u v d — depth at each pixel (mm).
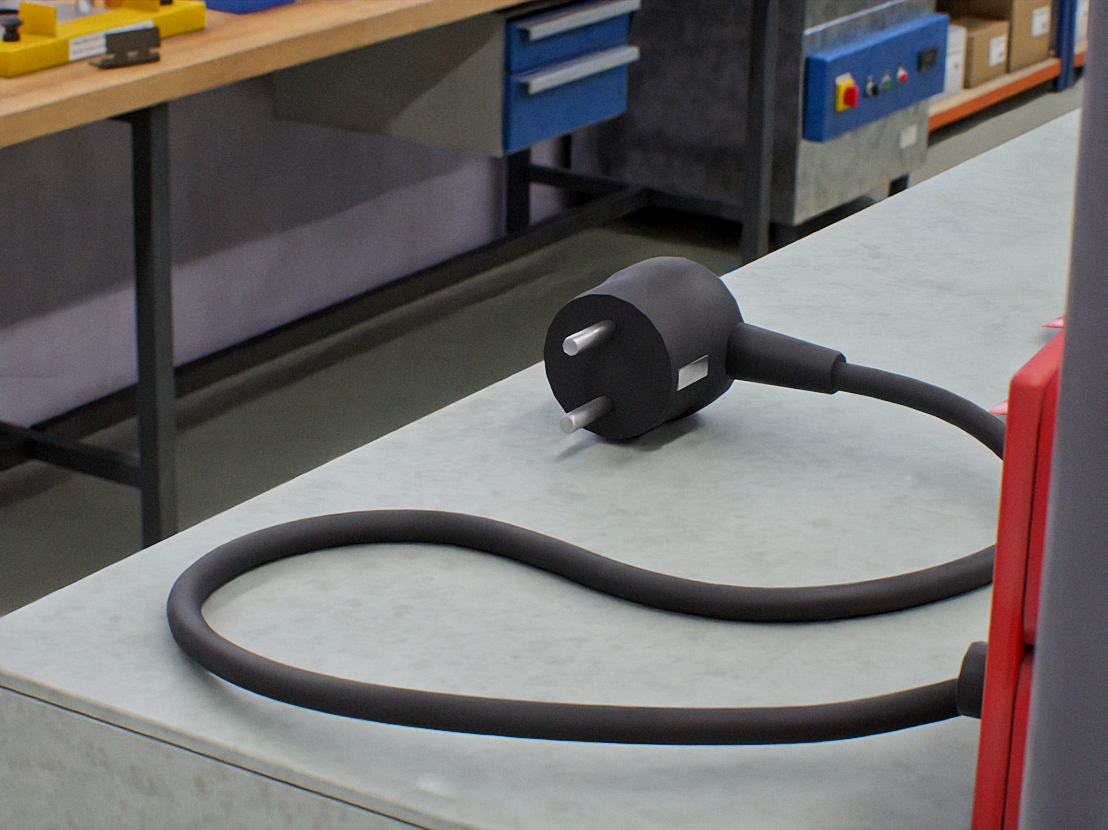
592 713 486
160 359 4453
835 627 558
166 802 515
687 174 6530
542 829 474
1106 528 321
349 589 572
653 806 483
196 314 5670
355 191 6066
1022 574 428
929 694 489
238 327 5800
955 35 7698
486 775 493
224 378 5087
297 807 497
